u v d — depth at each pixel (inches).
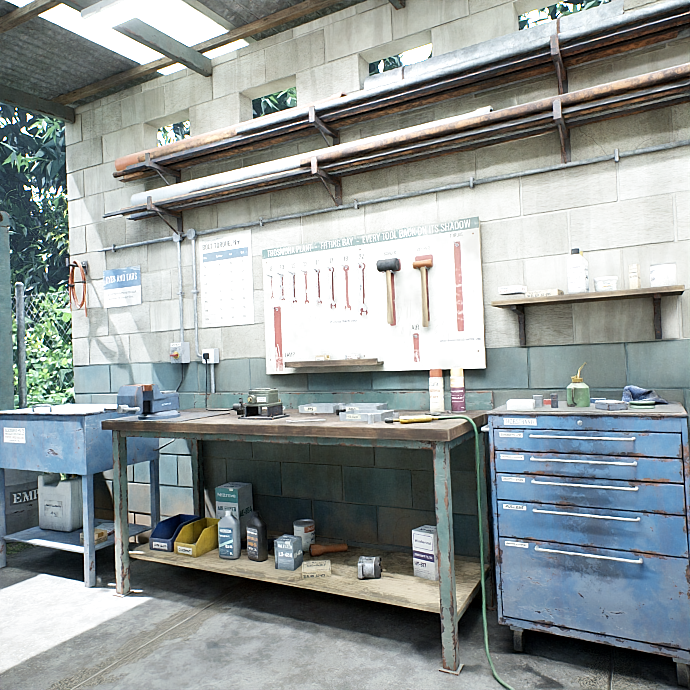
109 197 154.70
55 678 85.99
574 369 99.15
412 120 113.41
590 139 97.95
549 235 101.12
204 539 114.77
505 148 104.85
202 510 136.18
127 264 151.60
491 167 106.05
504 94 104.90
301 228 125.94
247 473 132.76
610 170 96.53
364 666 85.25
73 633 100.10
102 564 134.11
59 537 132.88
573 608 81.45
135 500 149.99
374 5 117.31
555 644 89.58
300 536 107.04
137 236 149.82
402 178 114.38
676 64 92.16
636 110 92.09
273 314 127.44
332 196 118.14
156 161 134.36
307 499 125.04
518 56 96.68
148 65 141.04
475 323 105.81
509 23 104.56
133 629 100.46
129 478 151.18
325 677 82.78
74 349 161.50
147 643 95.41
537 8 106.71
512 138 101.53
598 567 79.91
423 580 96.64
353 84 119.61
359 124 119.08
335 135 119.76
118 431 115.76
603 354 96.99
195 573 125.61
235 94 134.46
